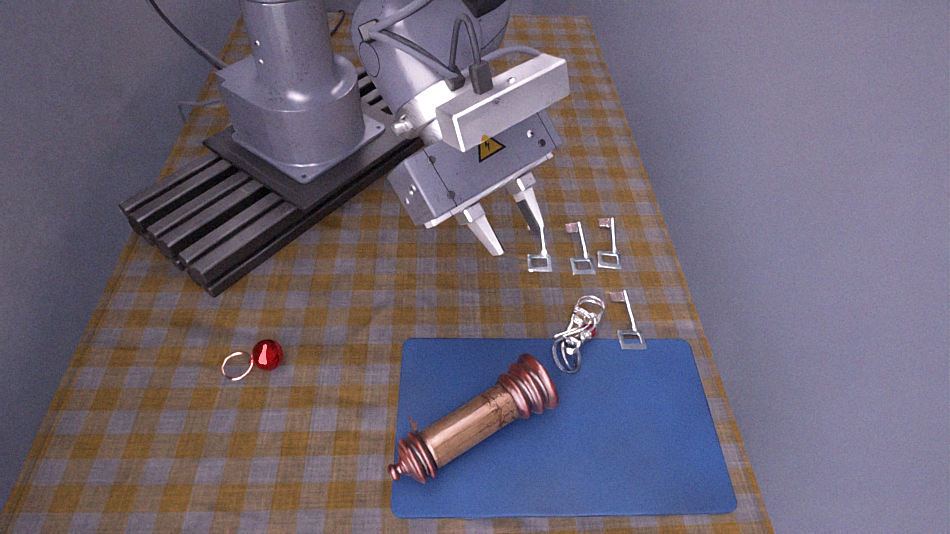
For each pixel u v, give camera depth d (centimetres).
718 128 79.2
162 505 42.2
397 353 51.8
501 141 42.1
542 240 60.8
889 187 48.6
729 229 76.8
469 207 42.9
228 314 53.9
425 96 40.1
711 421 48.1
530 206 45.1
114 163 67.1
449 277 57.9
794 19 61.2
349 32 90.3
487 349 52.0
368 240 60.8
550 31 93.0
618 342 53.0
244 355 51.0
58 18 56.6
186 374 49.5
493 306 55.7
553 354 49.6
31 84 52.8
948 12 41.9
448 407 48.1
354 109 60.2
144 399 47.8
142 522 41.3
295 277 57.1
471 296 56.4
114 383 48.6
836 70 54.8
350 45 87.6
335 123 58.4
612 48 126.4
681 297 57.4
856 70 52.1
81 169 60.6
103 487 42.8
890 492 48.7
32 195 52.9
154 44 76.9
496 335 53.5
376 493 43.5
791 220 62.9
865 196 51.5
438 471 44.5
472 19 41.6
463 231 62.2
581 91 81.5
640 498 43.6
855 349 53.1
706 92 82.4
